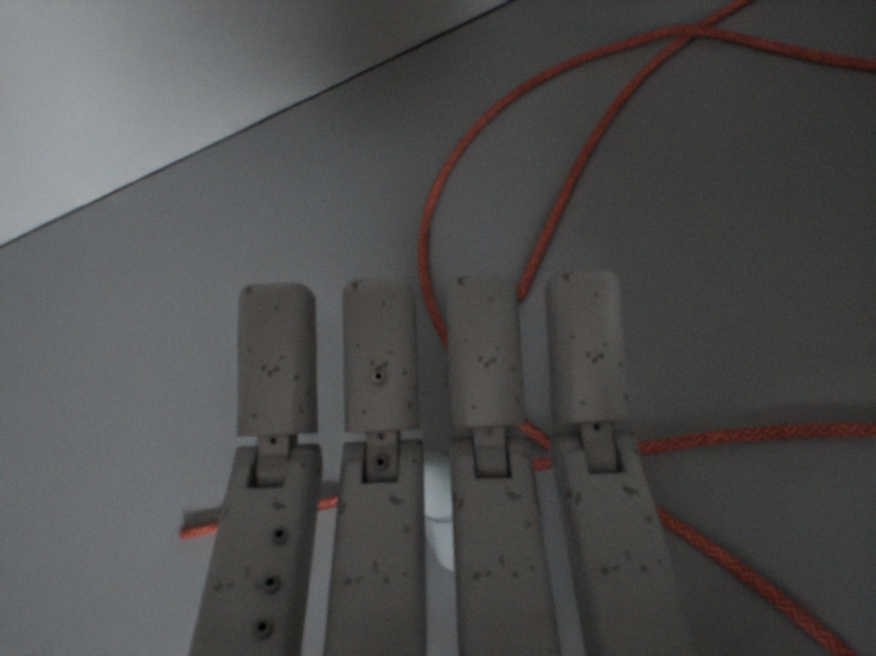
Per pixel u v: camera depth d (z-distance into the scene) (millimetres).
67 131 414
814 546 222
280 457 114
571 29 392
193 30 384
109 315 397
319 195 390
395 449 115
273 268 372
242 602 95
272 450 115
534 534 102
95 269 424
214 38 391
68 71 384
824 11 337
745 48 342
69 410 367
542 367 288
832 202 283
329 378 321
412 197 365
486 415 114
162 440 335
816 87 315
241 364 116
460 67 408
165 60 394
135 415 350
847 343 252
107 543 314
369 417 114
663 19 372
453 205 352
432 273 333
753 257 282
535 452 269
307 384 116
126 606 294
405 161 381
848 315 257
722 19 357
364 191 380
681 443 248
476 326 116
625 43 364
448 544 212
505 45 405
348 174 391
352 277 349
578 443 115
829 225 278
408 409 114
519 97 377
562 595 239
